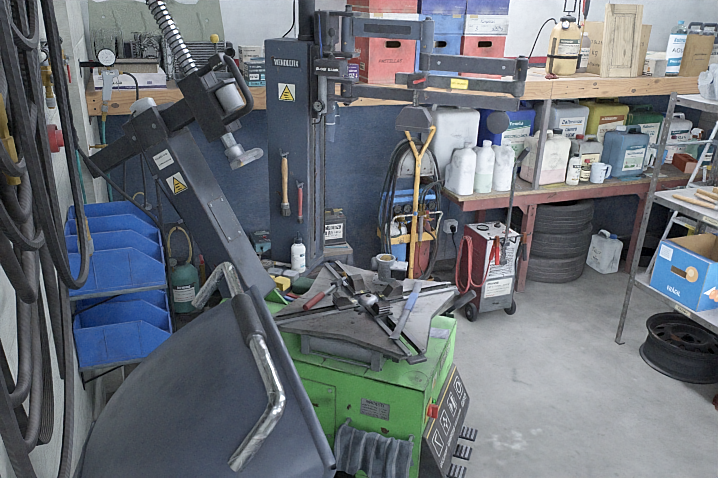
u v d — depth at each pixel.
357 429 2.019
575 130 3.865
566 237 3.771
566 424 2.633
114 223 2.101
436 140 3.556
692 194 2.934
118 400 0.971
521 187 3.561
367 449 1.958
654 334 3.023
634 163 3.812
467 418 2.650
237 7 3.126
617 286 3.908
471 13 3.007
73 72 2.205
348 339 1.905
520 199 3.519
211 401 0.811
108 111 2.545
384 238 3.340
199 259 3.311
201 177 2.166
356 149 3.666
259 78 2.745
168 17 1.984
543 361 3.081
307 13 2.237
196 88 1.988
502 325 3.403
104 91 2.395
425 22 2.104
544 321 3.459
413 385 1.888
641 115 4.036
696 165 3.723
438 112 3.521
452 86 2.153
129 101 2.559
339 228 3.499
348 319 1.997
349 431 1.959
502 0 3.037
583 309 3.607
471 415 2.669
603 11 3.916
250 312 0.868
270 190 2.510
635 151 3.777
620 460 2.438
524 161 3.670
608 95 3.442
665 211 4.823
